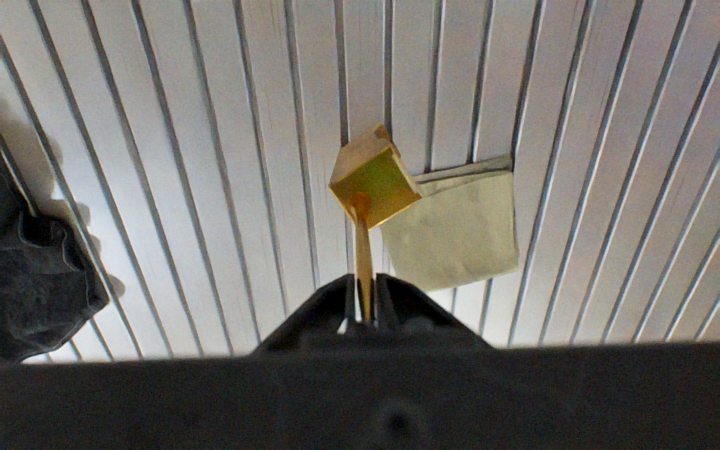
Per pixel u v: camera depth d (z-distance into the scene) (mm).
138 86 294
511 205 327
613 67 291
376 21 274
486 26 286
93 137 314
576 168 331
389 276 96
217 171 330
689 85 298
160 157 323
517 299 419
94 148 330
